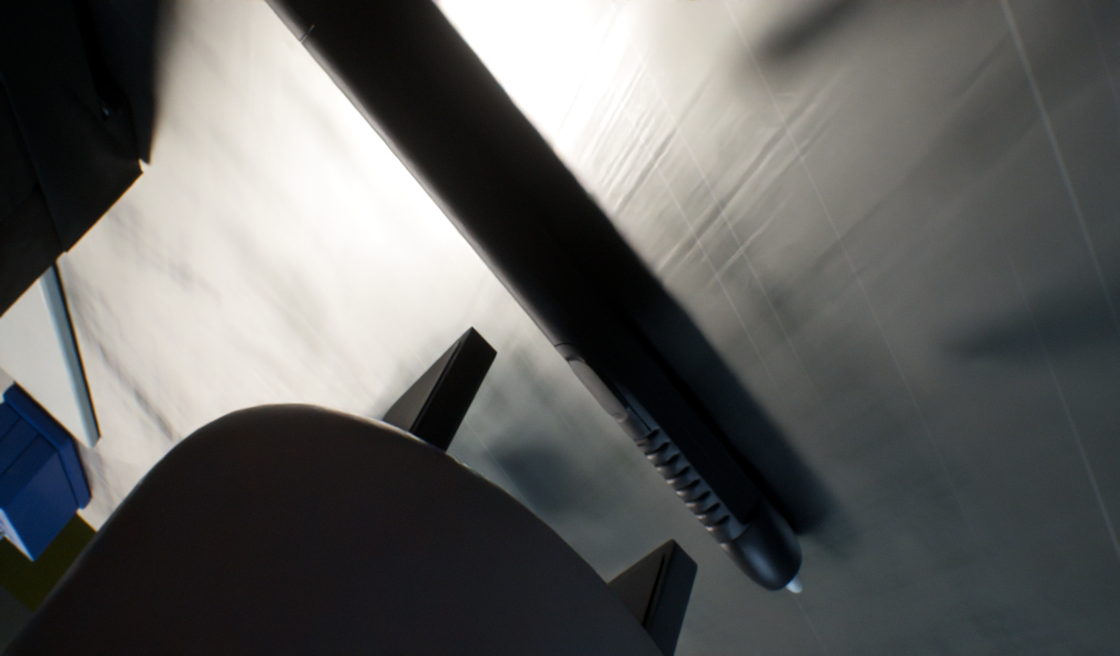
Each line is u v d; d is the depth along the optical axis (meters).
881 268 0.132
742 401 0.169
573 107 0.148
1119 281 0.113
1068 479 0.136
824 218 0.132
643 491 0.210
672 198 0.148
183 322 0.326
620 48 0.135
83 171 0.241
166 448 0.456
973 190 0.116
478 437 0.243
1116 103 0.100
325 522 0.107
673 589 0.147
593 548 0.243
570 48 0.141
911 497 0.158
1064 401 0.128
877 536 0.170
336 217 0.216
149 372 0.390
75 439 0.580
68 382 0.455
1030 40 0.101
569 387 0.201
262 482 0.110
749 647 0.225
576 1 0.135
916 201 0.122
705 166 0.139
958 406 0.139
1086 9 0.097
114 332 0.384
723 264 0.150
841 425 0.157
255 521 0.106
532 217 0.167
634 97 0.139
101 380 0.448
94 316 0.386
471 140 0.164
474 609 0.107
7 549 1.069
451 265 0.199
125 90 0.240
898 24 0.109
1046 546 0.146
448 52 0.158
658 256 0.158
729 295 0.154
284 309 0.267
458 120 0.164
